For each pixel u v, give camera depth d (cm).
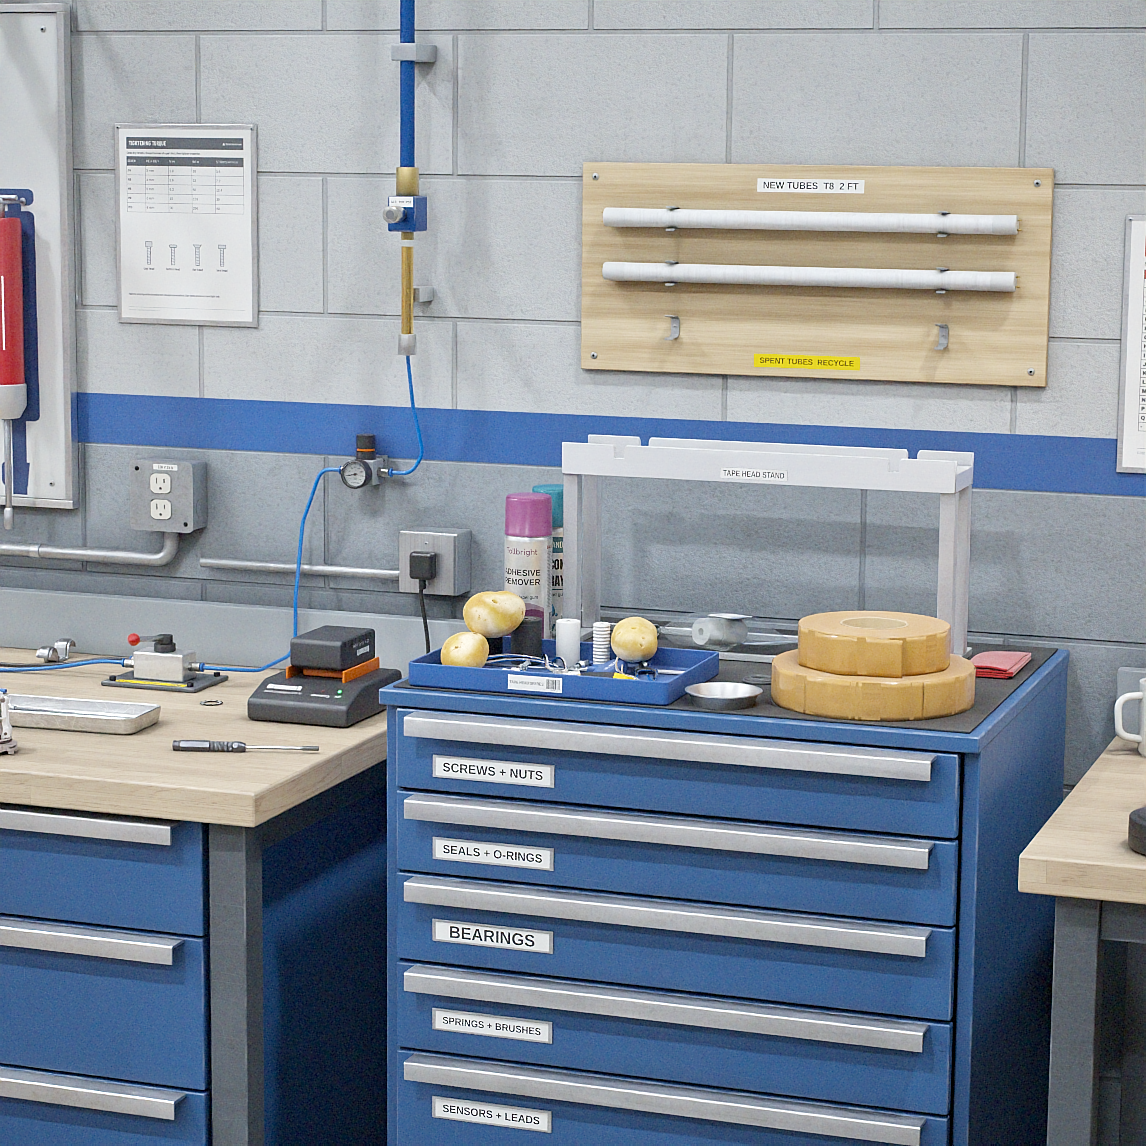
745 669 365.0
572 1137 351.6
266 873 368.7
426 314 409.5
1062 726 381.8
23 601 433.8
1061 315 378.7
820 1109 338.3
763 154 389.3
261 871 354.4
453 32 402.0
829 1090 339.2
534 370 405.1
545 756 345.5
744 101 389.1
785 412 393.5
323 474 418.7
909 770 326.7
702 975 342.7
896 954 334.0
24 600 433.8
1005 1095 357.9
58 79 421.7
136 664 408.5
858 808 333.0
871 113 383.4
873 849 329.5
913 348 384.9
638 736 337.6
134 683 405.6
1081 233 376.2
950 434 386.0
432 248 407.7
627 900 343.5
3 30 424.1
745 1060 342.3
